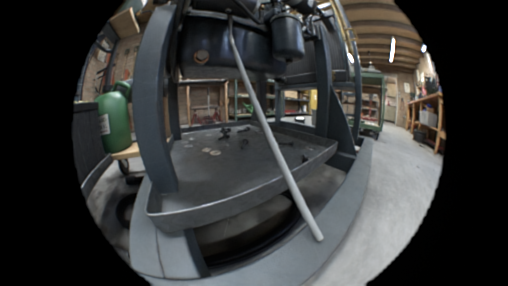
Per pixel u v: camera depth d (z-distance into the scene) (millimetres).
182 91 1797
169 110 328
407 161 336
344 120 266
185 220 76
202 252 148
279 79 584
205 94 2075
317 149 295
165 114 356
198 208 83
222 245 184
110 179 206
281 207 330
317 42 261
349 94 2575
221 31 189
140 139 91
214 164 222
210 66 220
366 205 235
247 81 140
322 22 335
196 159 237
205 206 87
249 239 212
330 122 305
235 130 524
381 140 900
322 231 79
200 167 206
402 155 444
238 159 249
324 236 72
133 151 201
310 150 291
